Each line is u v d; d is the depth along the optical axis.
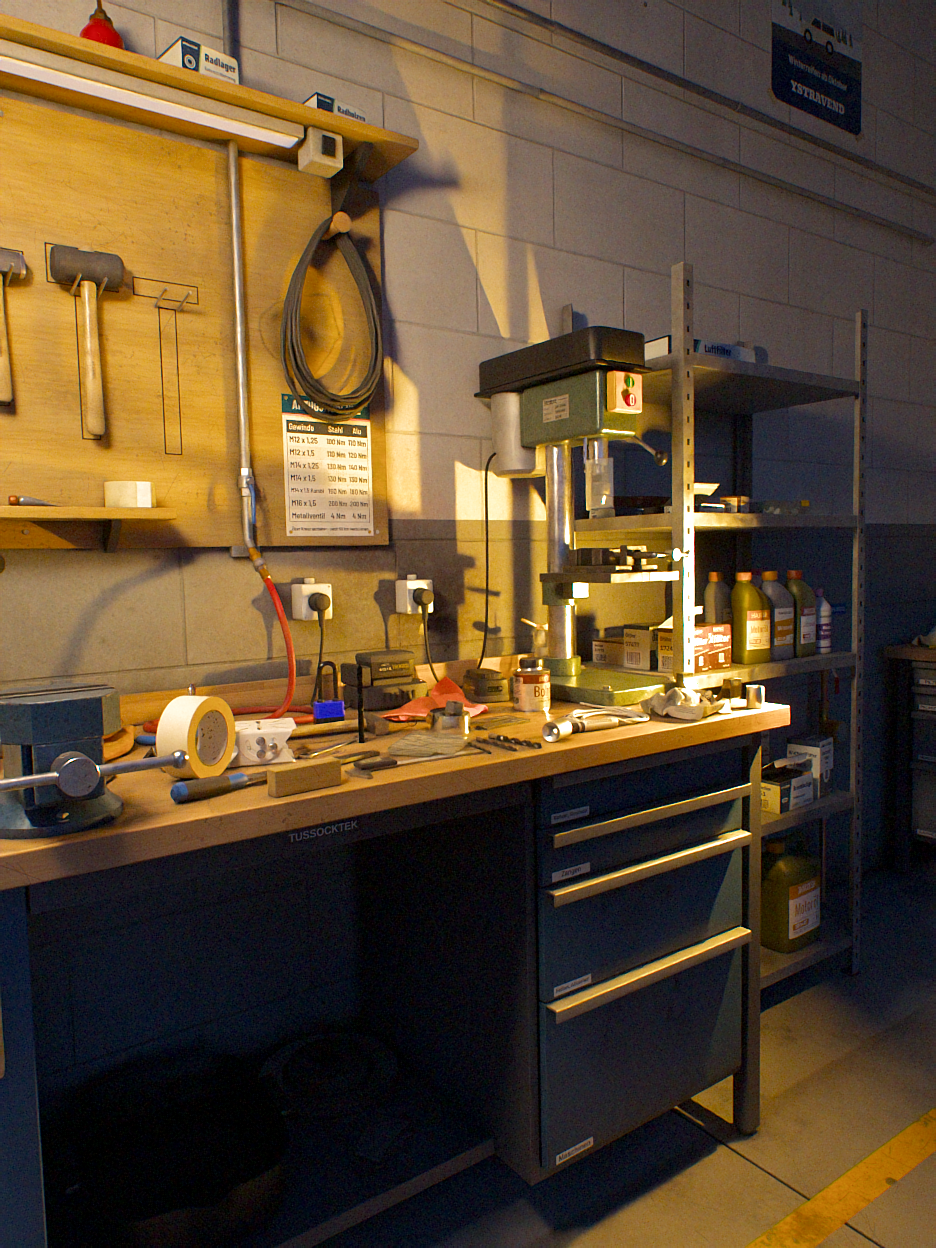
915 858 3.417
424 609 1.996
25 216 1.543
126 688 1.699
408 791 1.231
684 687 1.828
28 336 1.555
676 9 2.473
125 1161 1.490
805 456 2.925
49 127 1.558
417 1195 1.665
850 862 2.502
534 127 2.204
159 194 1.672
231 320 1.765
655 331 2.488
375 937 1.893
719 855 1.705
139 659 1.711
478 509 2.162
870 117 3.046
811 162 2.866
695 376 2.096
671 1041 1.650
